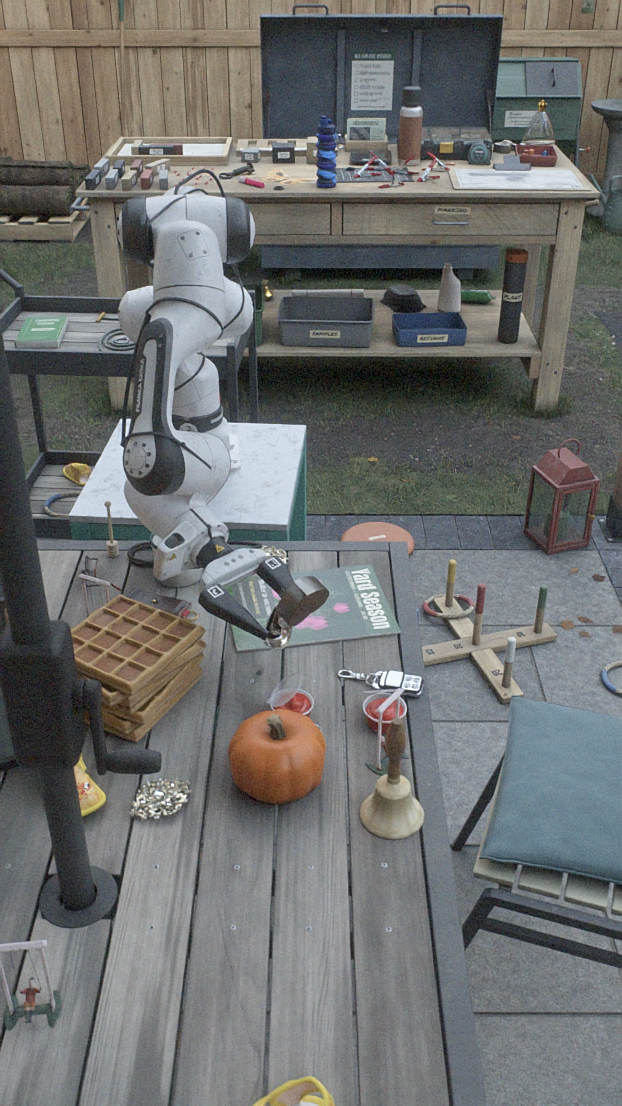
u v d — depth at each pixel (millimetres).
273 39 5462
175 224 1572
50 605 1740
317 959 1167
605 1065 1839
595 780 1713
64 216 6176
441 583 3110
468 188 3661
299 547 1892
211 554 1560
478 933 2071
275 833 2289
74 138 6701
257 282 5464
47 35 6366
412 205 3696
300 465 2267
